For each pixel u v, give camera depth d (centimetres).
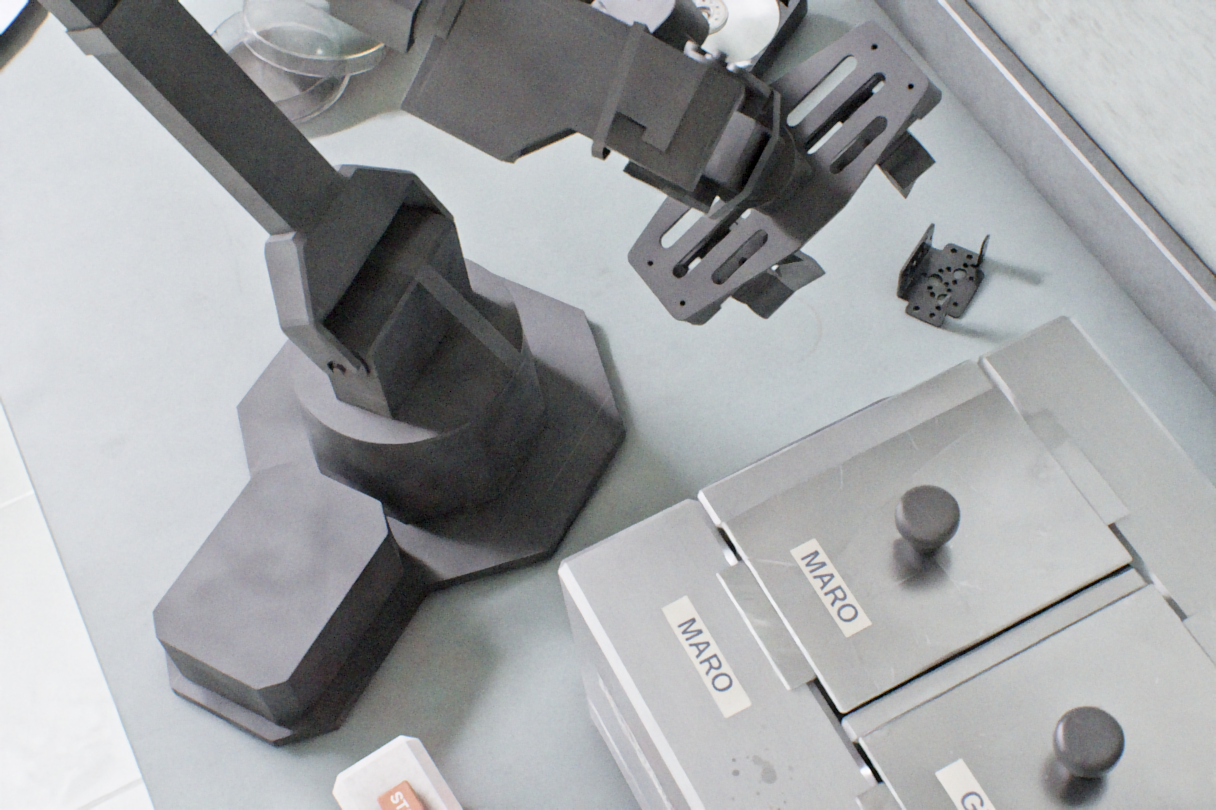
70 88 114.2
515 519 93.4
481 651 90.4
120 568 94.5
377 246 87.1
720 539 73.8
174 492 96.9
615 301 101.9
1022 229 102.7
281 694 85.3
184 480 97.3
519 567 92.9
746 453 95.7
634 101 64.5
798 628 70.5
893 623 70.4
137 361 101.9
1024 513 72.7
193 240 106.5
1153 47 89.3
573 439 95.9
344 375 86.3
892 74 74.0
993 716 68.0
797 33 112.5
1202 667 68.5
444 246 87.7
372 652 89.7
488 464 91.4
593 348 99.1
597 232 104.8
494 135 65.0
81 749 186.3
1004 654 69.8
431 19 64.6
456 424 88.2
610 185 106.7
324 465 92.8
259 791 87.1
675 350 99.8
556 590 92.0
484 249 104.6
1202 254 93.5
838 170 76.1
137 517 96.2
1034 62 101.1
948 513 70.0
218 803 86.9
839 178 74.5
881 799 66.7
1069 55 97.2
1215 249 92.2
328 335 83.0
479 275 93.2
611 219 105.2
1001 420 75.2
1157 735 67.1
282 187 81.8
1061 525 72.3
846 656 69.7
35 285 105.5
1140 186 96.3
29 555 199.7
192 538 95.2
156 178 109.5
